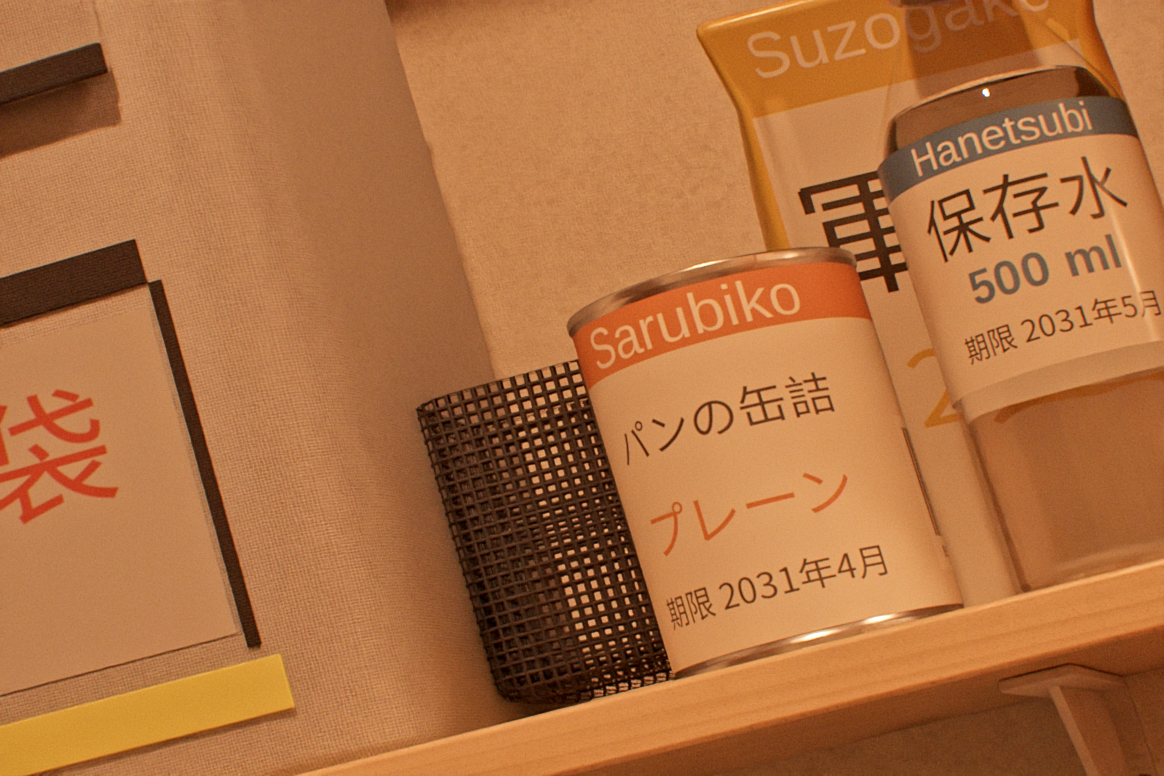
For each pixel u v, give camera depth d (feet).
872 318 2.655
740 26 2.627
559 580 2.700
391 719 2.487
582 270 3.411
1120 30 3.293
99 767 2.505
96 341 2.549
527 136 3.445
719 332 2.408
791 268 2.433
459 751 2.364
